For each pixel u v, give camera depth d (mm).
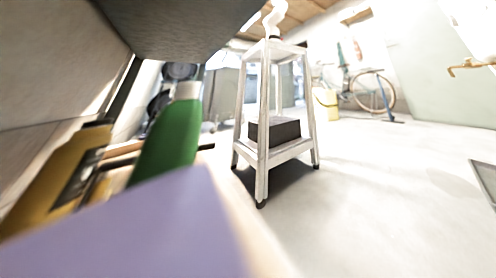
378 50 2516
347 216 461
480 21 540
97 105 662
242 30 4229
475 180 626
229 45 1184
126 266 95
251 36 4878
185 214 122
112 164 341
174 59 932
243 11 459
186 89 295
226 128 1826
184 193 148
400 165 725
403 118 1729
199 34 600
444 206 497
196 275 84
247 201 550
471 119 1333
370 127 1412
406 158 791
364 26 2815
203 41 676
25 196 280
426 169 691
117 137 1164
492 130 1246
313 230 425
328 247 383
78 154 309
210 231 105
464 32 740
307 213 478
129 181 213
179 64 2602
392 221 444
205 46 741
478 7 508
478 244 401
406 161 761
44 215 281
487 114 1281
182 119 260
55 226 140
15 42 295
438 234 415
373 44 2605
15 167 398
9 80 310
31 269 109
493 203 444
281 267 183
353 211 477
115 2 388
